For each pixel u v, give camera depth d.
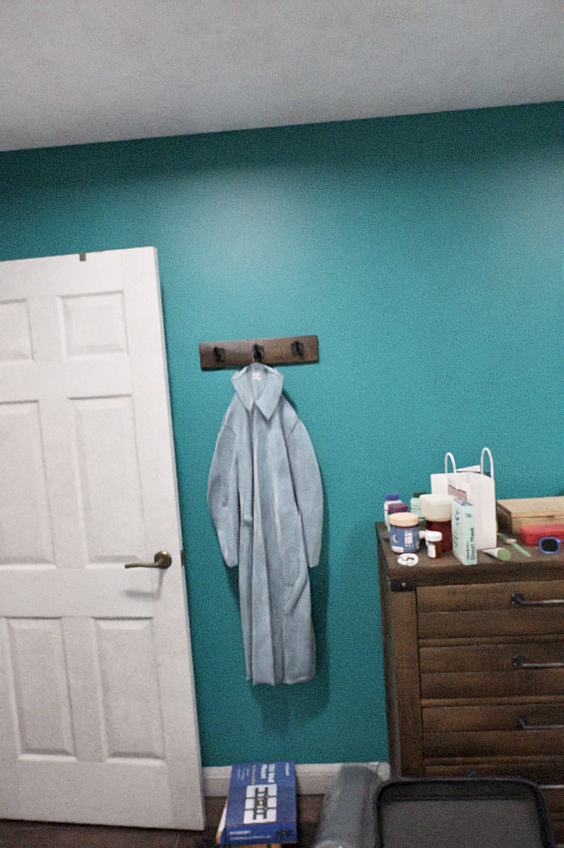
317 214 2.162
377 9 1.451
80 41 1.504
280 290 2.196
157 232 2.198
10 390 2.139
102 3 1.354
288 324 2.208
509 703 1.780
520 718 1.780
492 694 1.779
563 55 1.750
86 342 2.077
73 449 2.129
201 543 2.310
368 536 2.273
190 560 2.320
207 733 2.389
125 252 2.020
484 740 1.795
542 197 2.116
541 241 2.131
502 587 1.745
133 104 1.883
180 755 2.192
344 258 2.173
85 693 2.225
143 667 2.179
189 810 2.211
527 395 2.189
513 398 2.192
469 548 1.724
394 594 1.763
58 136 2.098
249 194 2.167
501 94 1.995
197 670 2.364
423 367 2.198
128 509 2.121
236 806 2.132
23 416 2.144
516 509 1.996
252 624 2.212
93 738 2.240
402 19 1.502
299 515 2.148
